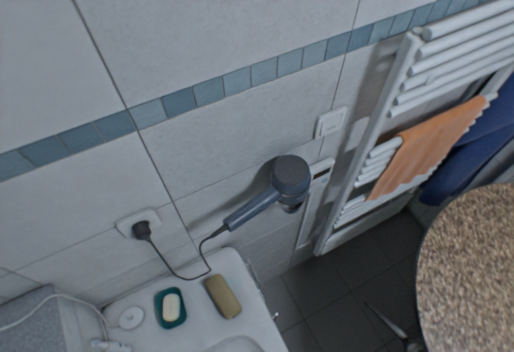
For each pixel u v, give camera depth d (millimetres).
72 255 707
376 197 1143
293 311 1786
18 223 553
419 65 615
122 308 989
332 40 581
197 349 937
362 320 1767
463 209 940
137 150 557
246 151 723
